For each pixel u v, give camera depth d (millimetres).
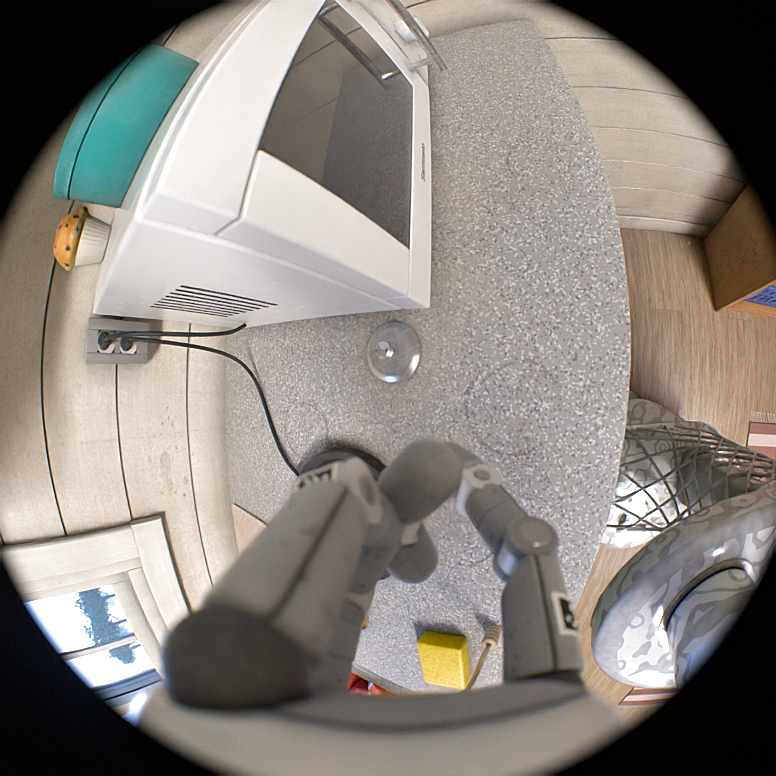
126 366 372
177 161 76
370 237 194
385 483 86
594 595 869
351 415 362
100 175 123
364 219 186
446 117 278
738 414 573
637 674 178
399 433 327
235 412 509
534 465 252
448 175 285
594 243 212
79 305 285
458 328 289
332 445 380
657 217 656
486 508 93
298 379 411
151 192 78
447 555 297
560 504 237
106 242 207
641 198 601
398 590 332
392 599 337
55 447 258
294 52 100
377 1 144
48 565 196
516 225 251
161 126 118
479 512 95
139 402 397
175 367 455
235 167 100
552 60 184
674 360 747
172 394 453
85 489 300
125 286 179
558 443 240
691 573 174
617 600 236
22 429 205
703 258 624
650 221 691
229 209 104
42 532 210
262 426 462
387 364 324
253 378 446
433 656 274
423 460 79
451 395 295
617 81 239
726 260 480
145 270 154
